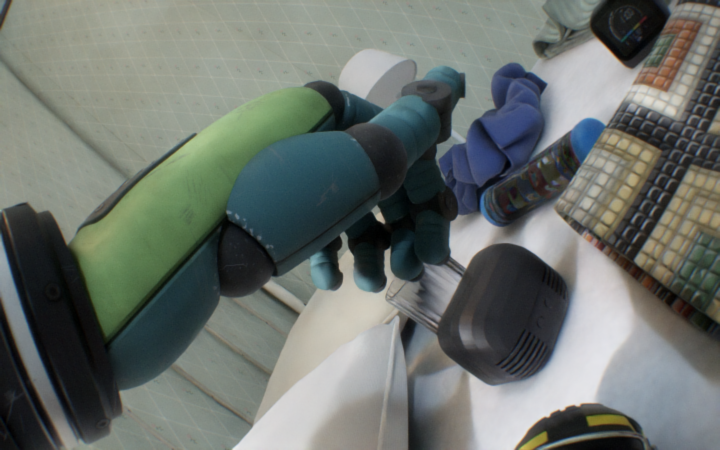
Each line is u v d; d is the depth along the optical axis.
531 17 1.040
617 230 0.213
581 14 0.623
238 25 1.177
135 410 0.666
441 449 0.299
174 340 0.082
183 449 0.661
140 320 0.075
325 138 0.108
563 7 0.639
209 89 1.234
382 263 0.180
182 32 1.208
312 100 0.120
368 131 0.116
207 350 0.942
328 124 0.121
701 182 0.168
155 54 1.237
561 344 0.255
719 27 0.183
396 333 0.432
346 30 1.135
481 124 0.576
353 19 1.125
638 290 0.212
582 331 0.242
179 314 0.081
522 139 0.569
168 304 0.079
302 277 1.316
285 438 0.265
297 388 0.371
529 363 0.244
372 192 0.111
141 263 0.077
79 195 1.086
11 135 1.047
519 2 1.036
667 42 0.220
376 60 0.894
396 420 0.312
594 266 0.274
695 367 0.135
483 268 0.280
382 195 0.118
